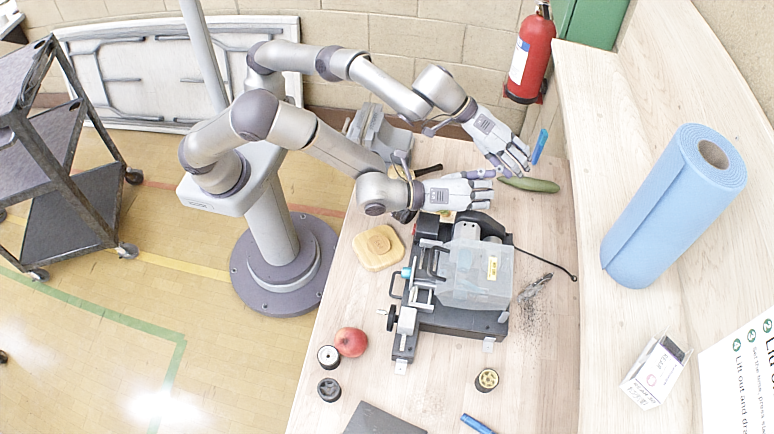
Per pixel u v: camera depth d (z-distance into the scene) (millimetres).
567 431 768
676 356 432
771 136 360
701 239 495
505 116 2160
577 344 878
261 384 1637
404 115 875
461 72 1991
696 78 530
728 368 380
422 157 1182
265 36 1940
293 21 1850
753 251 377
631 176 648
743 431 321
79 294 1822
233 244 2015
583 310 521
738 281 397
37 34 2085
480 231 933
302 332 1774
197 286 1881
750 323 360
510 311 927
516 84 1652
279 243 1660
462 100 864
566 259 1002
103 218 1857
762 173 372
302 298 1813
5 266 1885
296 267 1792
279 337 1758
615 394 450
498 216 1072
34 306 1762
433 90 841
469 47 1864
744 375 348
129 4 1882
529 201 1101
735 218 420
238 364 1681
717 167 387
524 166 932
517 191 1119
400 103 865
